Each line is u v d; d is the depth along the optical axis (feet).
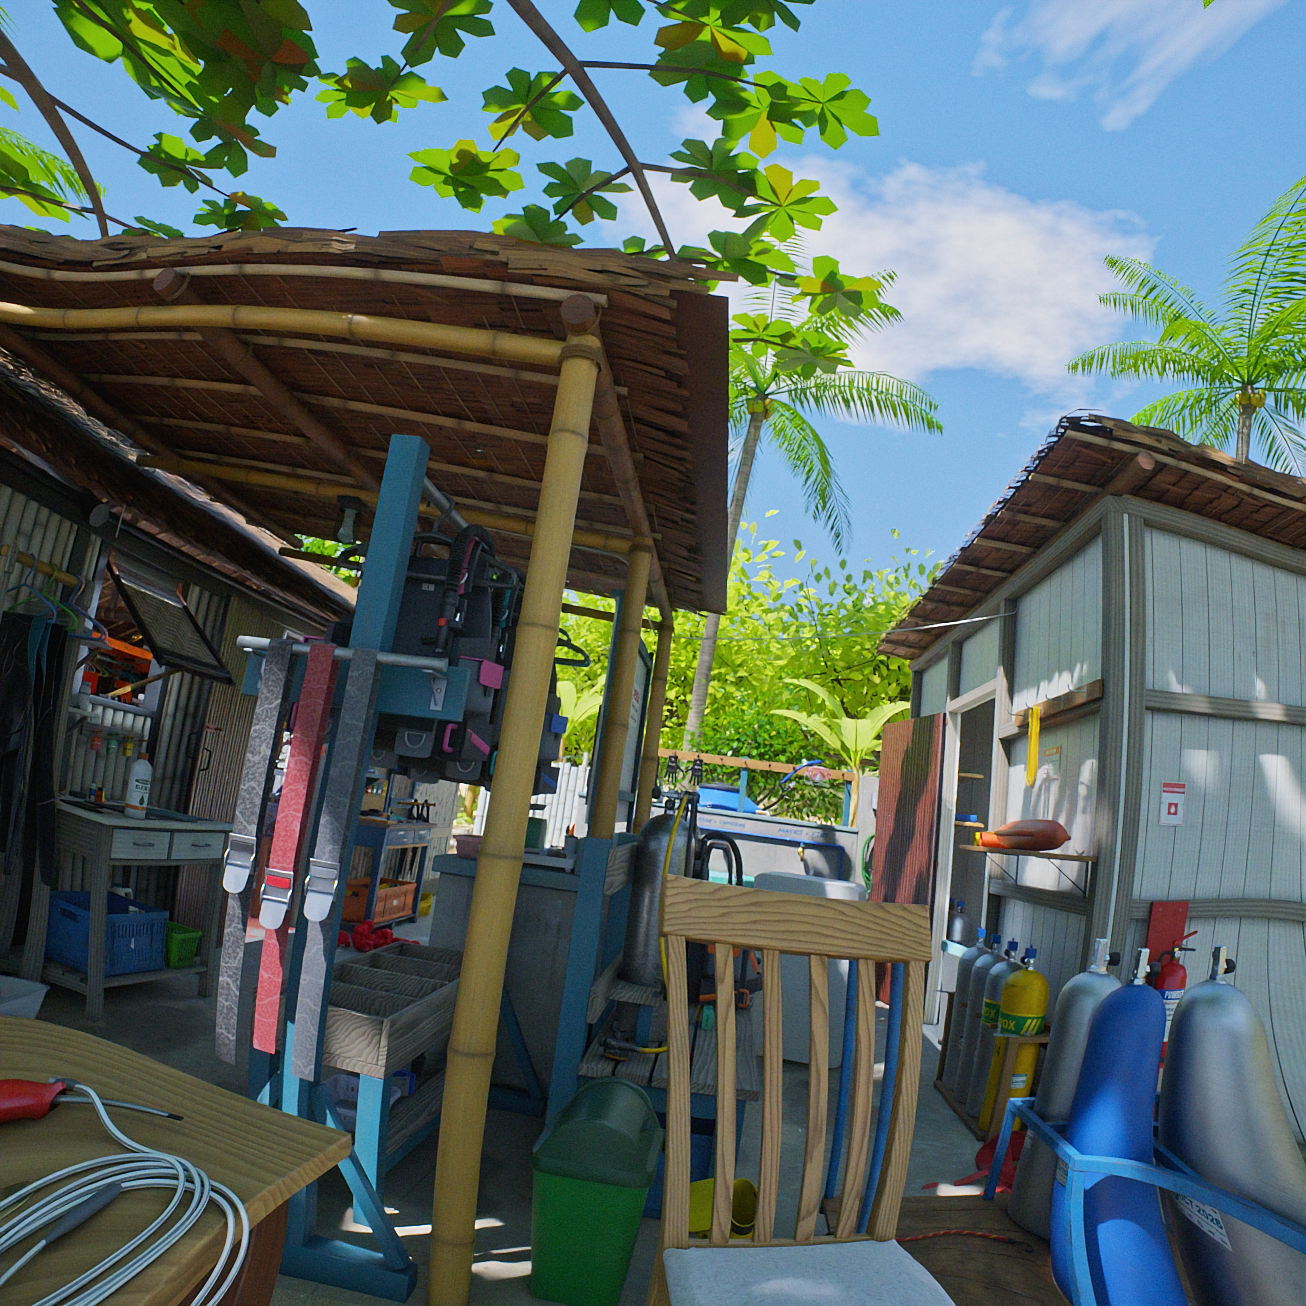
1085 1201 4.563
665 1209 3.731
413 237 6.025
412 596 6.617
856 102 10.473
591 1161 5.031
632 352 6.555
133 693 27.784
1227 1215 4.504
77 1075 1.971
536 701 5.388
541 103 11.380
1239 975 8.908
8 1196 1.552
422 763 7.553
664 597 12.971
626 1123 5.306
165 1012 9.691
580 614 14.538
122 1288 1.332
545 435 8.636
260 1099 5.037
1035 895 11.255
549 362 5.990
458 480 10.613
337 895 4.987
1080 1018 5.527
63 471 9.843
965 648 17.409
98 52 10.878
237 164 12.606
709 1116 6.621
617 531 10.887
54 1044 2.134
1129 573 9.969
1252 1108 4.521
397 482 5.815
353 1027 5.881
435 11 9.503
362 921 18.318
